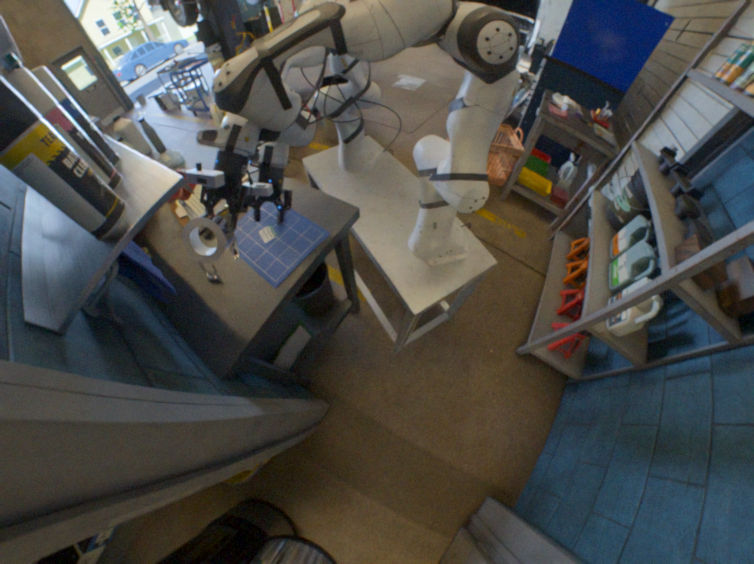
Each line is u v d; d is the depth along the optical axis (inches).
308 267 25.43
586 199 49.78
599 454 28.10
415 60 143.61
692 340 20.04
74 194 5.96
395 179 39.95
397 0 8.24
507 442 45.76
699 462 12.12
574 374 45.83
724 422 11.48
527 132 70.36
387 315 59.38
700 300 15.14
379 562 35.55
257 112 13.06
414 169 81.21
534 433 45.93
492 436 46.67
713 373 15.11
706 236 16.04
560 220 65.12
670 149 23.27
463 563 28.59
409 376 53.32
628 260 30.44
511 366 53.02
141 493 7.41
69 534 3.68
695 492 10.83
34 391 3.54
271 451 25.16
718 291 14.92
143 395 8.68
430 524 39.17
